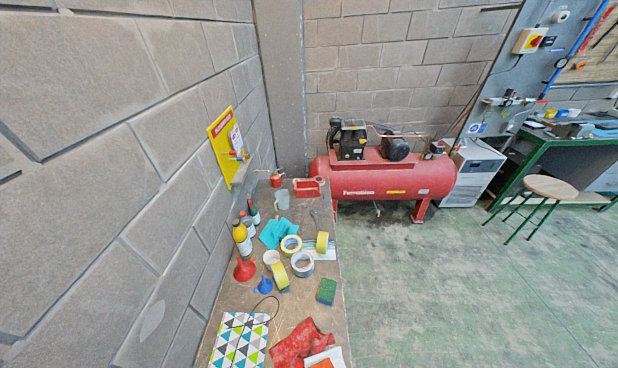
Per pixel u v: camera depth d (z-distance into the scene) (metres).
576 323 1.417
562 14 1.281
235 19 1.201
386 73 1.950
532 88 1.598
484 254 1.866
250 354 0.717
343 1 1.634
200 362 0.709
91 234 0.403
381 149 1.979
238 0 1.259
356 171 1.903
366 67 1.925
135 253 0.507
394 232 2.122
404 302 1.591
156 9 0.583
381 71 1.941
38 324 0.327
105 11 0.440
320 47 1.840
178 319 0.657
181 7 0.697
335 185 1.929
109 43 0.445
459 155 1.967
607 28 1.641
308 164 2.675
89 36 0.405
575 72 1.846
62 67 0.360
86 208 0.395
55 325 0.346
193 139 0.756
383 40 1.786
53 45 0.348
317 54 1.876
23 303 0.307
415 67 1.906
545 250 1.859
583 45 1.696
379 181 1.888
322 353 0.680
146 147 0.541
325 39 1.801
